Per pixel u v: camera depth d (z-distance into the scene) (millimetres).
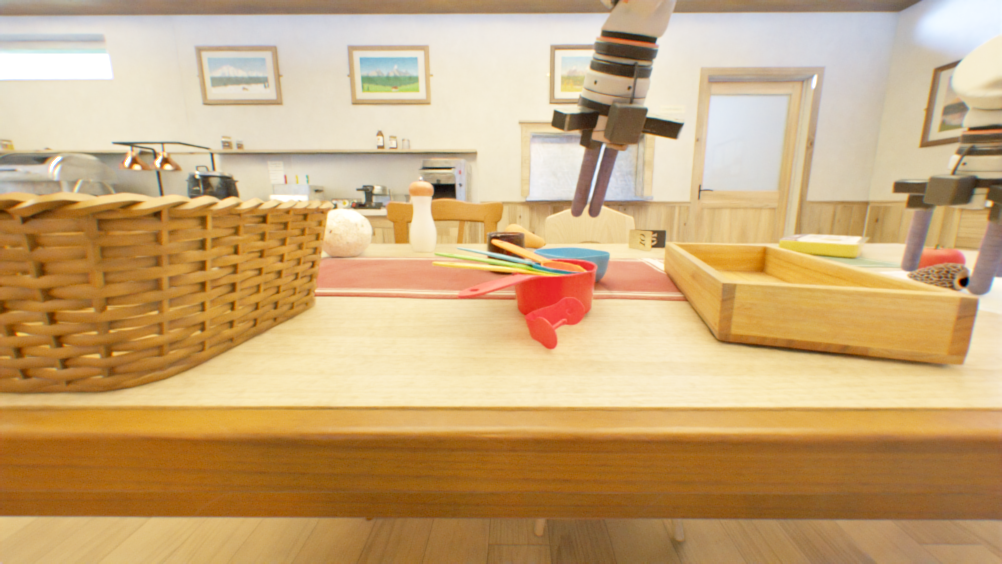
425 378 214
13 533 863
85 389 197
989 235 383
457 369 226
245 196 3138
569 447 164
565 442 163
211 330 236
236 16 2900
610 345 264
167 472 167
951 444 162
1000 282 479
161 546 830
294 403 187
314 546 829
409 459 165
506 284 275
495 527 878
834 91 2973
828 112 3002
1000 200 365
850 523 887
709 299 290
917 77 2739
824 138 3038
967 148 391
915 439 162
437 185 3043
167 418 174
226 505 244
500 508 243
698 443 163
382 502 243
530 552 814
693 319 325
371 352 252
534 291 316
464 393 197
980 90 369
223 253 237
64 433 165
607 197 2967
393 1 2711
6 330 184
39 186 2608
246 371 223
